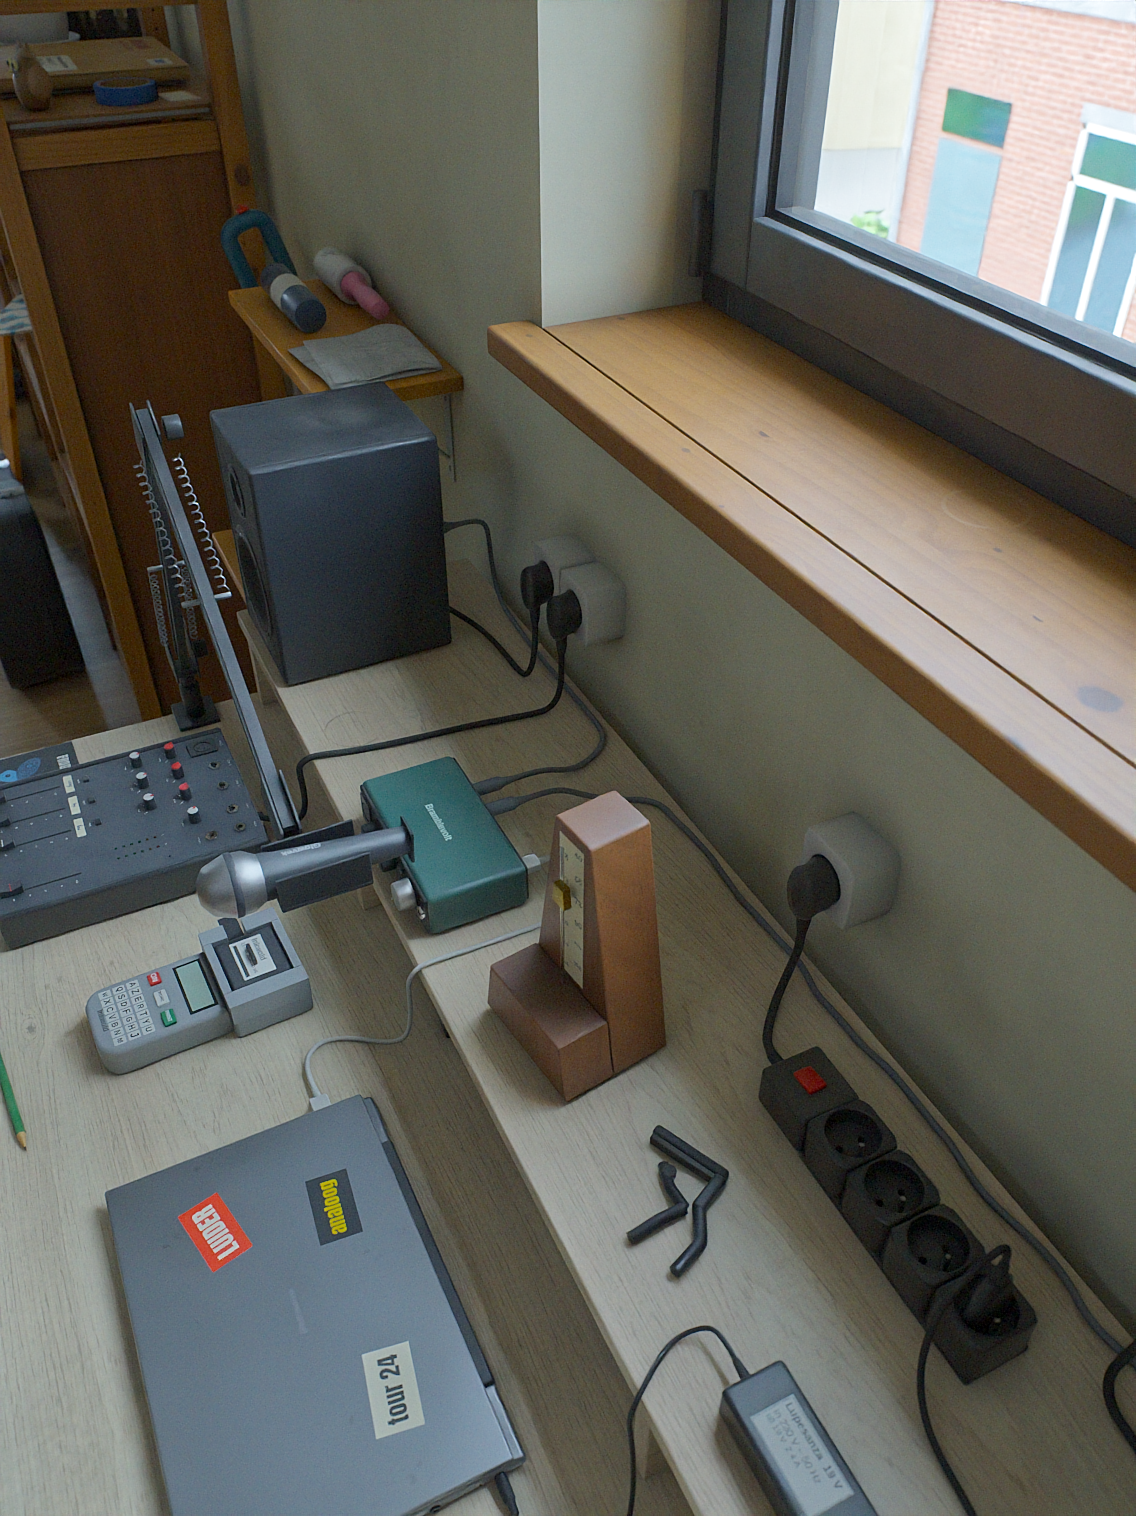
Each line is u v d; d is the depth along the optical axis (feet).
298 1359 2.856
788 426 3.373
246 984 3.654
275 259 6.278
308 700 4.337
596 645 4.329
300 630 4.265
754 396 3.539
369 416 4.193
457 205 4.363
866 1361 2.516
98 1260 3.118
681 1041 3.158
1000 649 2.498
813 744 3.189
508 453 4.585
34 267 6.373
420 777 3.753
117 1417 2.817
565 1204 2.794
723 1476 2.344
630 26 3.572
